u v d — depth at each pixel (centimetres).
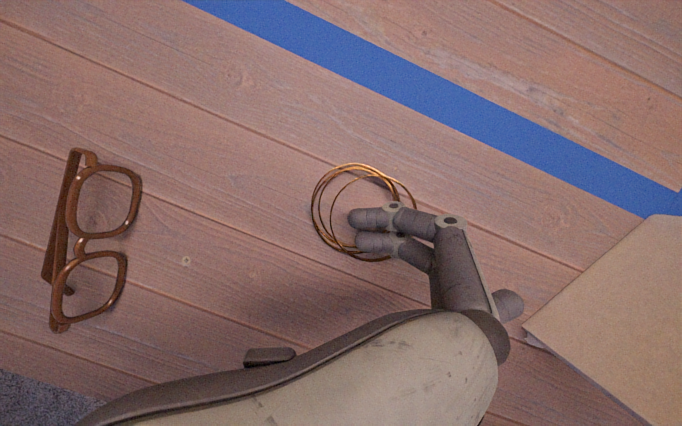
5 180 18.8
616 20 18.7
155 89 18.3
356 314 21.2
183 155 19.0
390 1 18.1
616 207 20.7
